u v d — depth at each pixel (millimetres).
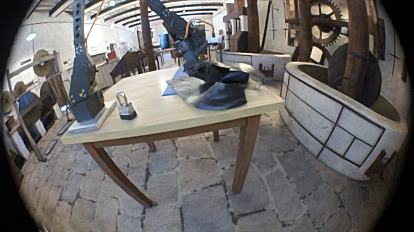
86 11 2522
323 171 693
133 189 532
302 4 1473
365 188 304
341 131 591
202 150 1131
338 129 617
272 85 2415
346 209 307
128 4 4036
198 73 450
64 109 2584
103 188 717
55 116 1884
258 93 387
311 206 496
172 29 366
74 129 249
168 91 448
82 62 230
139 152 1123
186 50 419
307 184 655
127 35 8951
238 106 325
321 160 786
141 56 3608
